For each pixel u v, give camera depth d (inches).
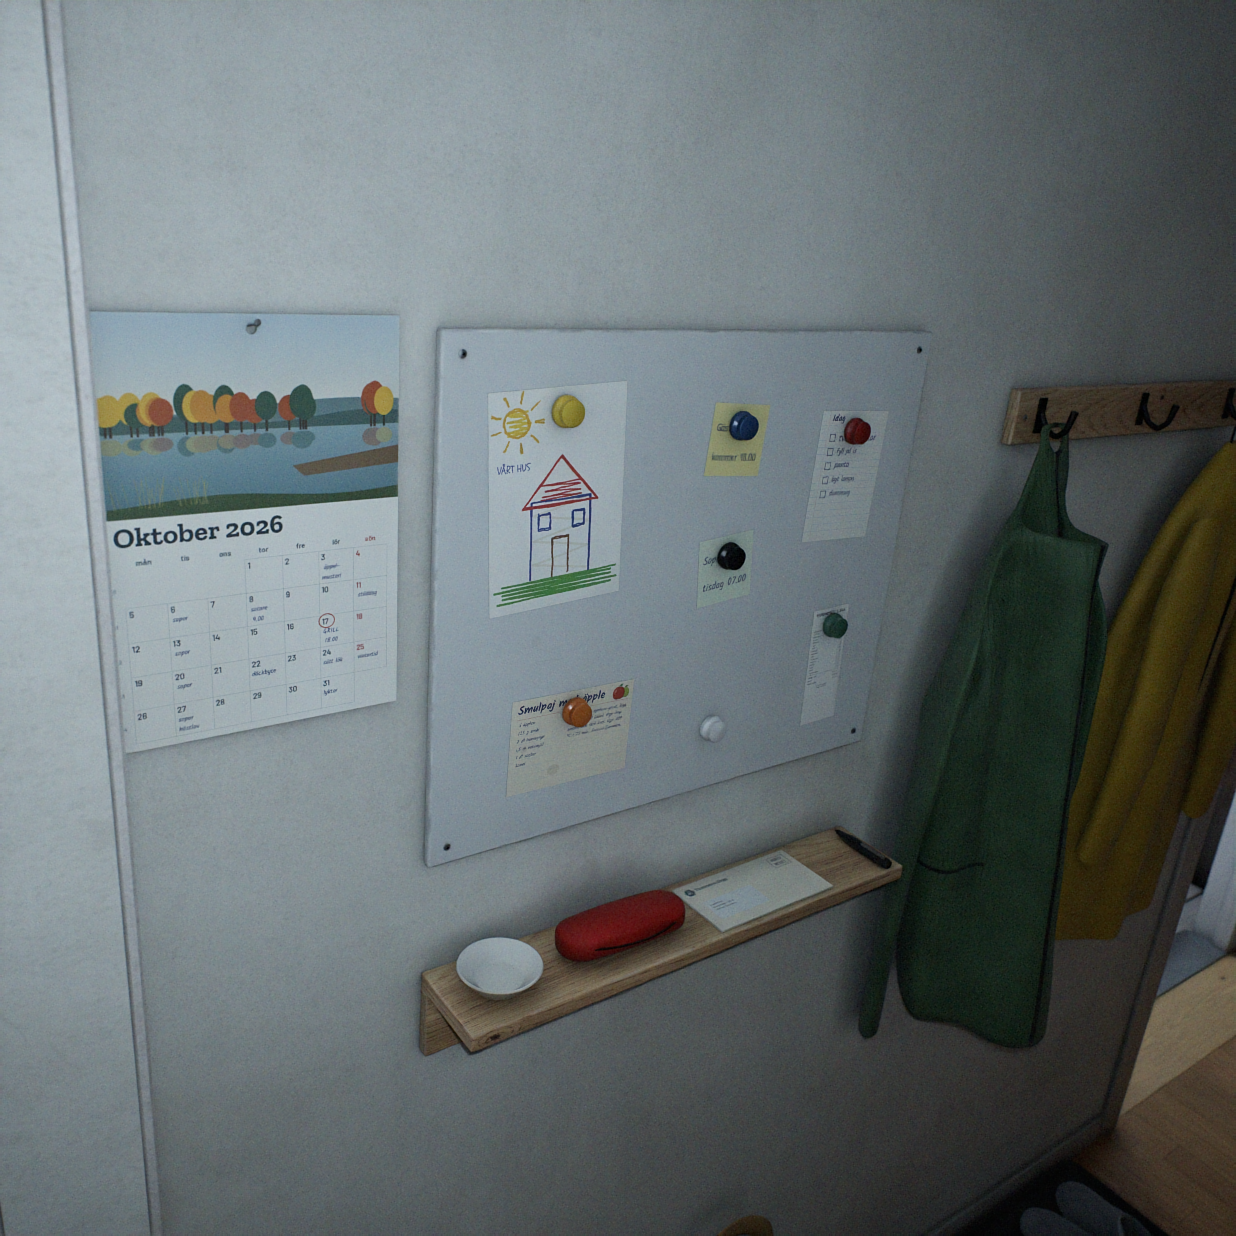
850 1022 66.46
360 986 43.69
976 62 46.32
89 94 28.63
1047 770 57.27
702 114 39.47
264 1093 42.70
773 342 44.35
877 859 55.32
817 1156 69.58
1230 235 61.88
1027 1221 85.91
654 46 37.49
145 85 29.29
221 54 30.07
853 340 46.90
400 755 41.13
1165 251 58.77
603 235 38.78
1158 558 65.90
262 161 31.57
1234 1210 90.63
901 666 57.45
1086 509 62.69
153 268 30.86
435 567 38.83
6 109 23.83
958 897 60.59
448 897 44.80
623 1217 59.48
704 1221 64.38
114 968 32.04
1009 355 54.07
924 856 60.31
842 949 63.23
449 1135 49.49
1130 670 68.12
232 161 31.12
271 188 31.95
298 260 33.06
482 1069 49.30
